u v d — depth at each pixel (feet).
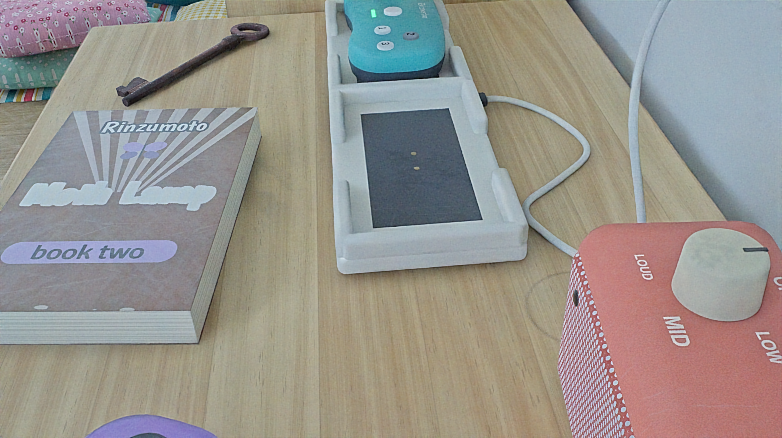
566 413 1.019
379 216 1.306
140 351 1.132
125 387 1.077
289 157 1.556
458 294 1.213
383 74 1.651
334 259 1.291
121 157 1.443
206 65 1.919
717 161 1.532
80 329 1.128
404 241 1.211
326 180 1.485
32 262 1.197
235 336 1.152
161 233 1.248
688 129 1.652
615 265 0.840
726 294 0.740
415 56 1.639
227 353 1.124
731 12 1.429
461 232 1.215
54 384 1.084
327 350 1.124
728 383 0.696
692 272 0.755
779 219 1.322
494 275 1.247
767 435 0.648
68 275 1.169
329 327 1.162
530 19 2.096
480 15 2.128
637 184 1.117
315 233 1.351
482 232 1.217
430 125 1.550
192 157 1.435
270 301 1.212
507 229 1.219
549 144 1.568
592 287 0.848
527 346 1.119
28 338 1.141
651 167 1.489
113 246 1.224
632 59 1.941
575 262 0.900
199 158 1.431
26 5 5.193
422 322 1.165
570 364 0.933
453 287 1.227
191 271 1.169
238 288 1.239
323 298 1.214
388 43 1.654
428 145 1.487
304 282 1.247
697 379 0.701
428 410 1.030
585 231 1.333
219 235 1.272
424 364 1.096
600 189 1.434
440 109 1.602
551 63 1.871
